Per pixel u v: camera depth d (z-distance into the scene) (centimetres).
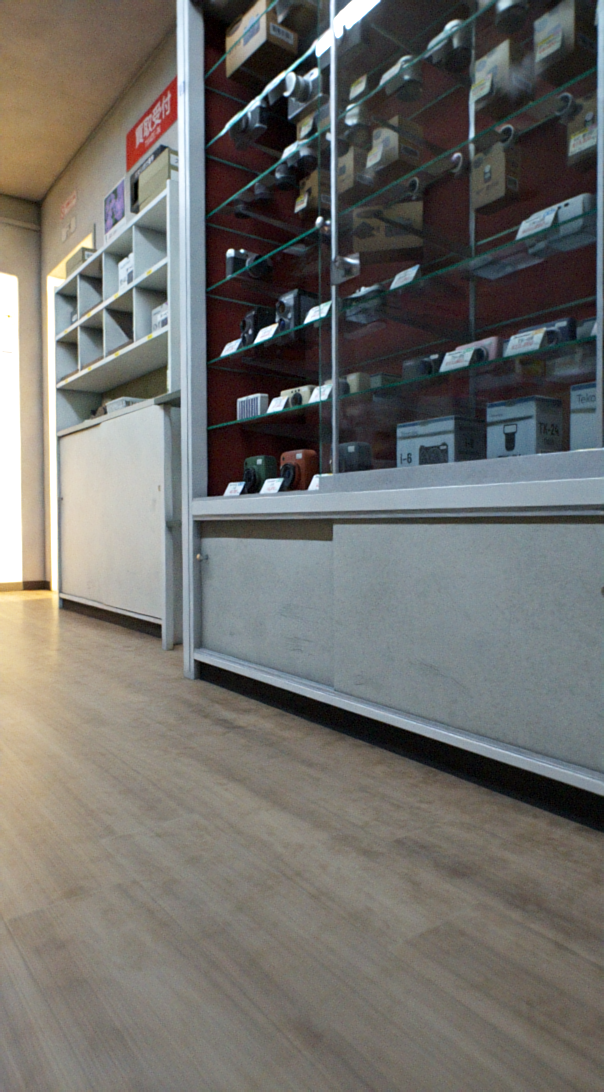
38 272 452.7
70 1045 57.6
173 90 292.8
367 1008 61.8
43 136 373.0
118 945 71.2
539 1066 55.1
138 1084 53.6
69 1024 60.0
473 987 64.5
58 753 130.8
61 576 355.1
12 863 88.5
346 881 83.6
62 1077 54.3
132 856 90.2
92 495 315.6
